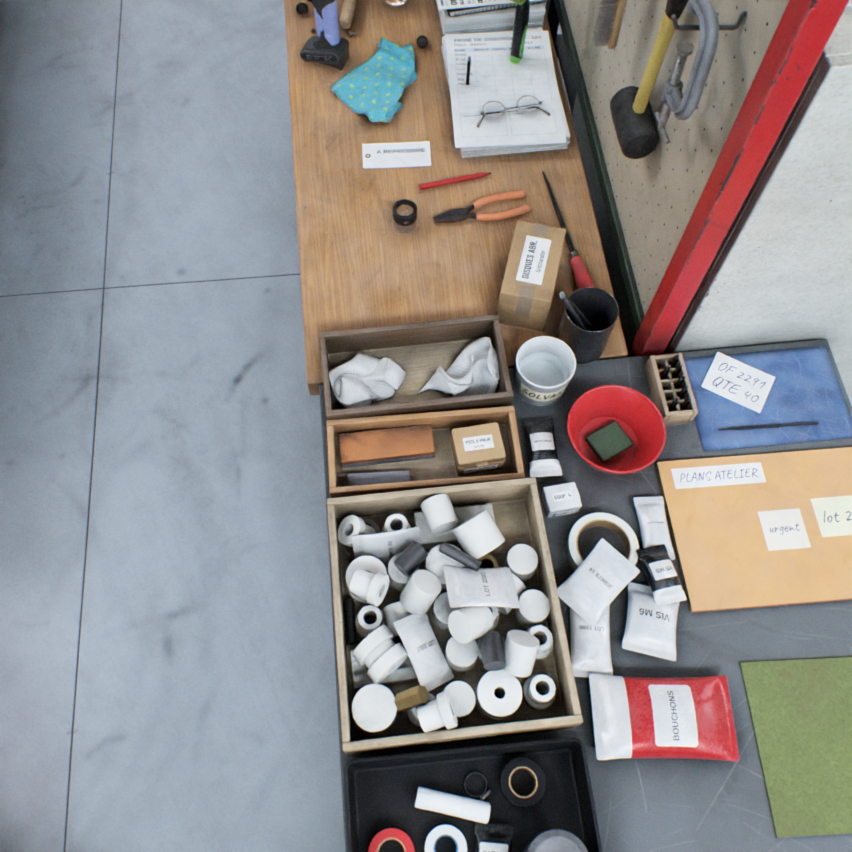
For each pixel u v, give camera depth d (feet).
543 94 5.310
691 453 4.346
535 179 5.138
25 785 6.277
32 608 6.847
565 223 4.993
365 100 5.357
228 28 9.755
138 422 7.571
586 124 5.329
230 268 8.306
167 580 6.944
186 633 6.757
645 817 3.611
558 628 3.730
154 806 6.216
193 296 8.161
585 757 3.544
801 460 4.302
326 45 5.407
